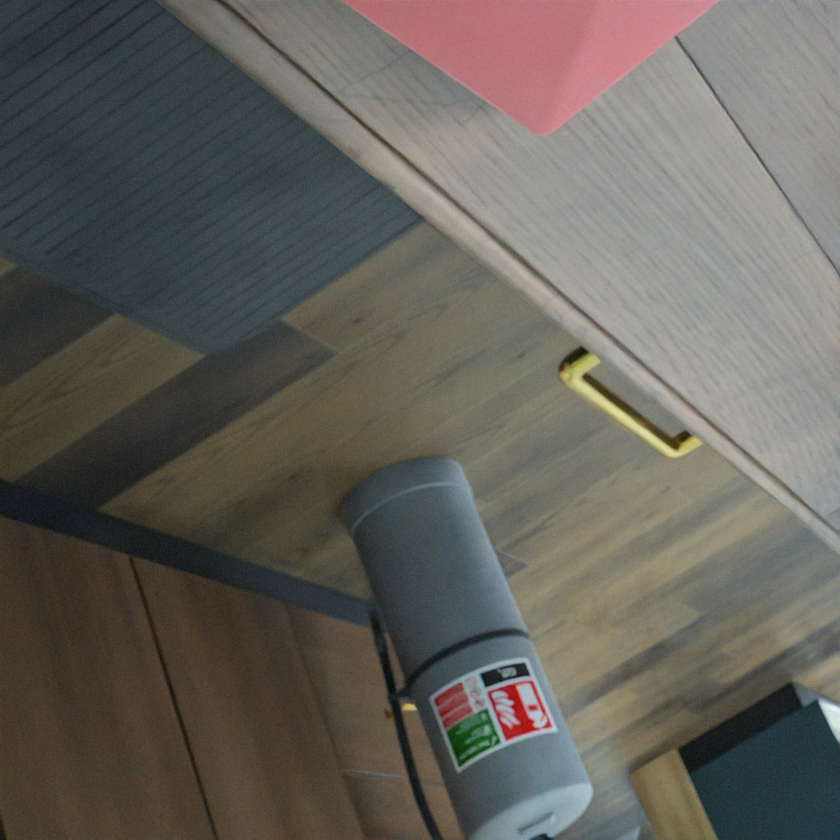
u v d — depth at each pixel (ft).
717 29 1.227
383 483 7.881
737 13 1.221
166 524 7.401
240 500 7.531
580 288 1.453
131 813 5.804
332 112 1.106
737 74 1.288
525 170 1.264
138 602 6.626
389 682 7.660
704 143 1.349
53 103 4.942
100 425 6.507
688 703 14.078
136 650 6.416
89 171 5.251
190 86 5.148
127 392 6.404
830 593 13.275
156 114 5.182
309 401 7.086
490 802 7.167
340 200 5.978
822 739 14.767
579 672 11.970
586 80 1.143
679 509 10.175
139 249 5.691
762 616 12.931
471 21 1.037
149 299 5.944
